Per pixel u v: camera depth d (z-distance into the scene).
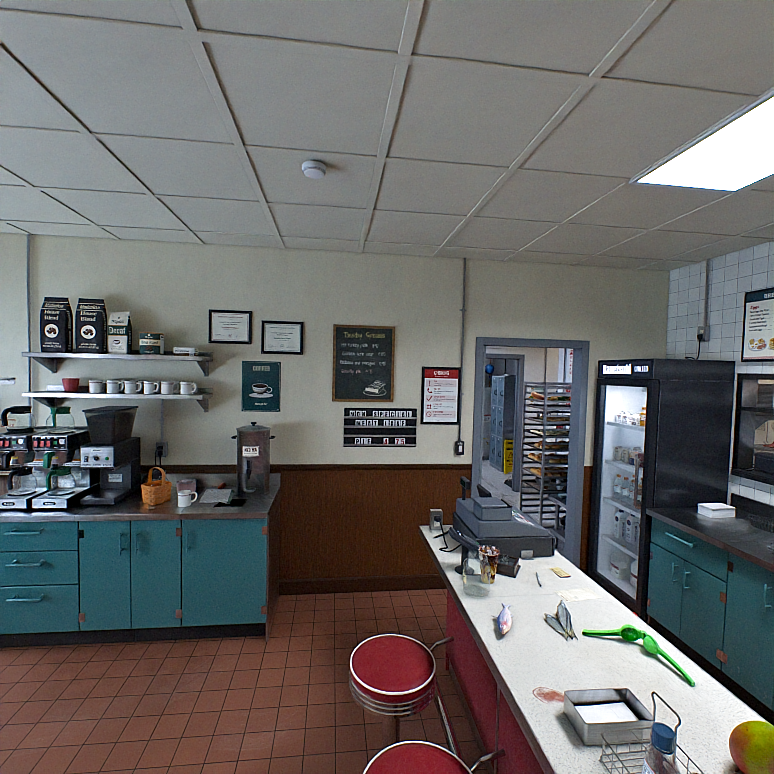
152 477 2.986
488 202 2.317
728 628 2.371
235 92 1.436
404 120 1.576
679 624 2.706
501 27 1.139
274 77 1.357
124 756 1.950
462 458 3.537
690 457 3.007
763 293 2.842
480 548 1.897
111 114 1.576
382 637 1.850
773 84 1.327
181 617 2.709
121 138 1.727
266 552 2.760
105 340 3.061
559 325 3.590
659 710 1.163
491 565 1.835
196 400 3.035
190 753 1.976
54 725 2.106
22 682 2.385
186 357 2.985
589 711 1.129
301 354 3.323
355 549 3.461
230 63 1.298
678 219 2.471
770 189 2.064
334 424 3.395
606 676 1.293
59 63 1.310
